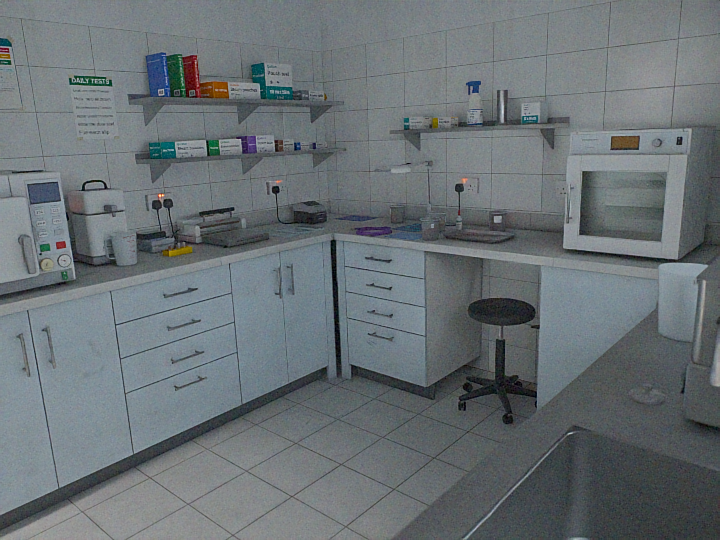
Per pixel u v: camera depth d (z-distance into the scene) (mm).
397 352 3184
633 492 1020
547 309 2545
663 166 2221
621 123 2752
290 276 3127
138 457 2647
